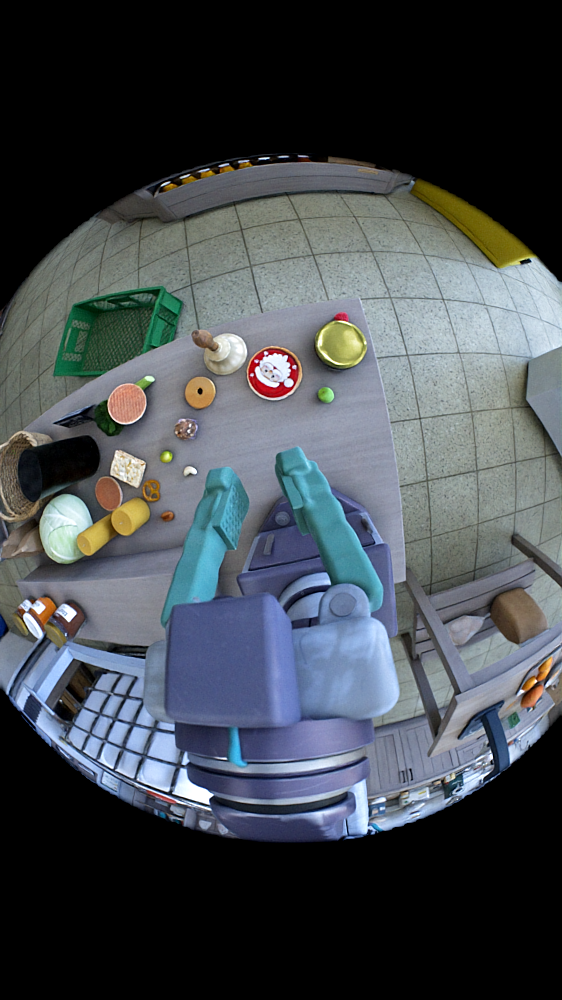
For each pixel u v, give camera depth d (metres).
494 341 1.066
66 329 0.901
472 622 1.156
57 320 1.069
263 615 0.068
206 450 0.541
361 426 0.518
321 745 0.053
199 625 0.069
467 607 1.213
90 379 1.206
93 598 0.497
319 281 1.055
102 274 0.996
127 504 0.527
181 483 0.562
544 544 1.380
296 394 0.506
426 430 1.237
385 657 0.072
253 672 0.058
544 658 0.547
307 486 0.148
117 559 0.595
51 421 0.528
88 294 1.035
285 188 0.740
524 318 0.976
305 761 0.051
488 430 1.212
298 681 0.072
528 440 1.204
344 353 0.429
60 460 0.413
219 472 0.160
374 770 1.414
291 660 0.071
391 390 1.195
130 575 0.482
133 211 0.647
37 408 1.246
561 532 1.351
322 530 0.128
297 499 0.142
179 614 0.072
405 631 1.570
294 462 0.153
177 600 0.118
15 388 1.192
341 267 1.024
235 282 1.065
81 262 0.921
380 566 0.357
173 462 0.550
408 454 1.274
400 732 1.750
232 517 0.156
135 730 0.947
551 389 0.828
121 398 0.460
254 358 0.479
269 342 0.479
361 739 0.060
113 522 0.513
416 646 1.288
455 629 1.164
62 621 0.433
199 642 0.065
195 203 0.726
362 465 0.538
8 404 1.225
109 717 0.987
